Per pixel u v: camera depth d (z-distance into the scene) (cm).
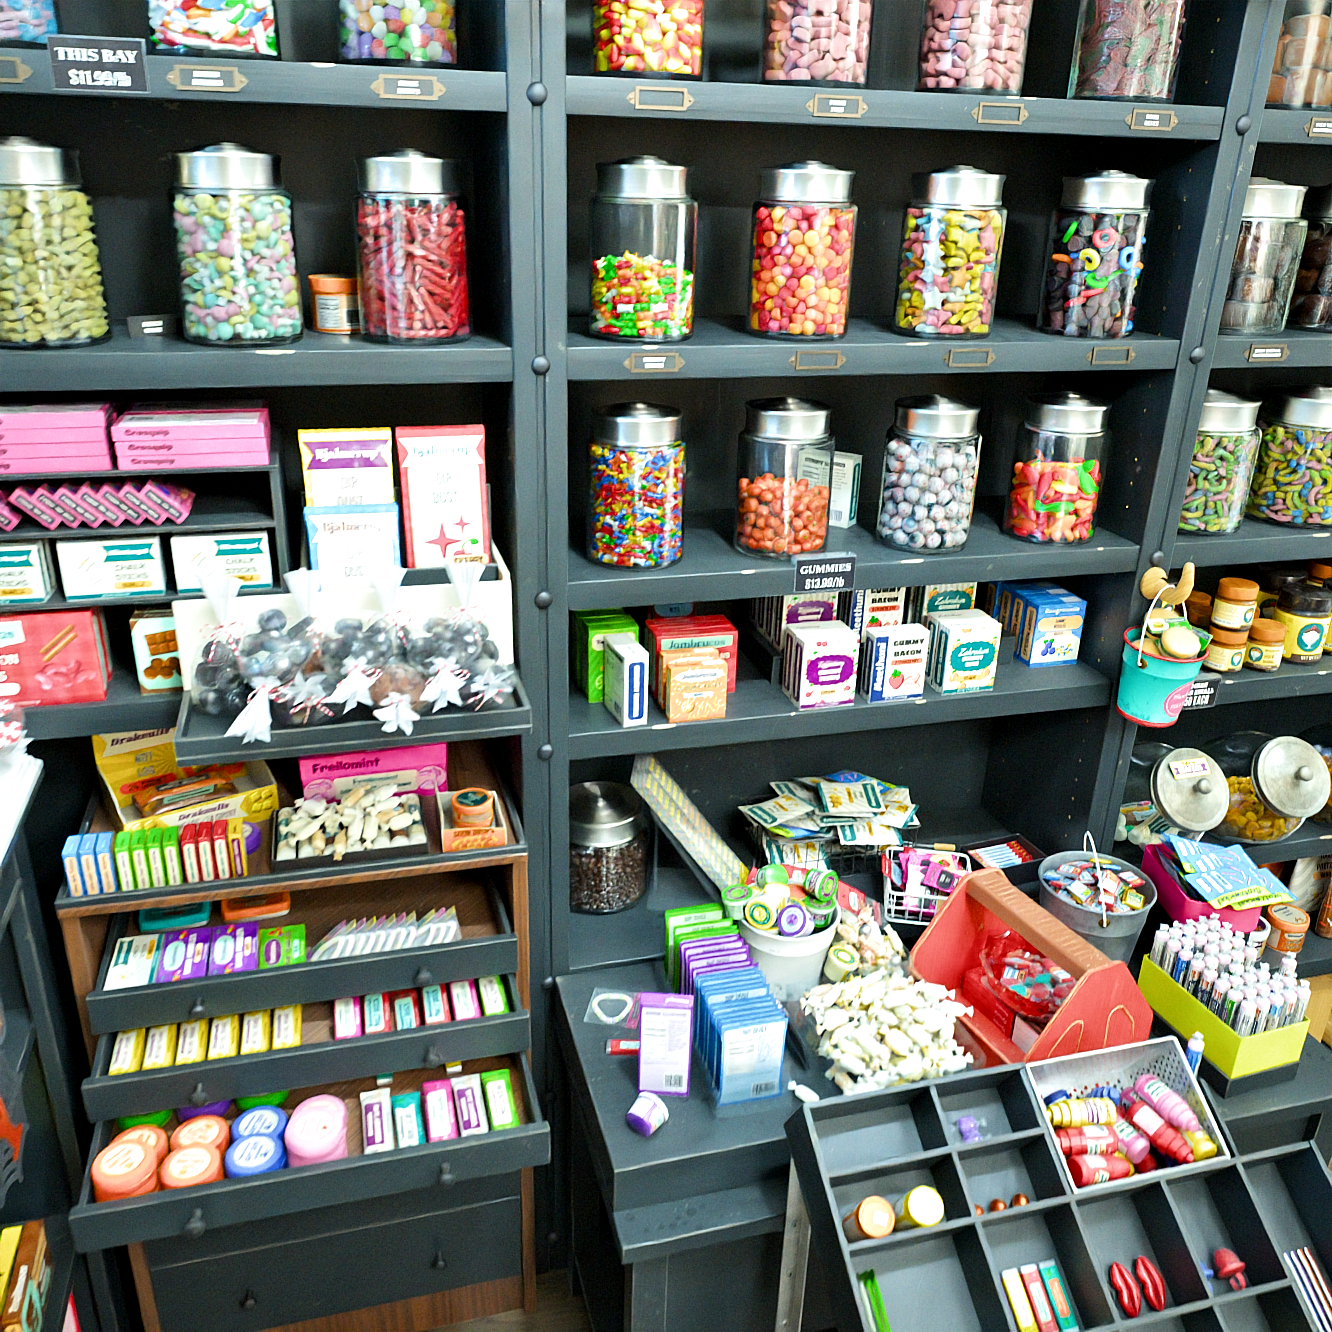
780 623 177.3
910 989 164.6
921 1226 130.2
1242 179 156.5
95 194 149.1
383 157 131.3
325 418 167.1
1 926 133.4
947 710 177.6
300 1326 182.1
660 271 142.8
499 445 157.1
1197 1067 160.1
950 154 176.6
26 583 136.9
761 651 182.3
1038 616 185.1
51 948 186.9
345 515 142.7
